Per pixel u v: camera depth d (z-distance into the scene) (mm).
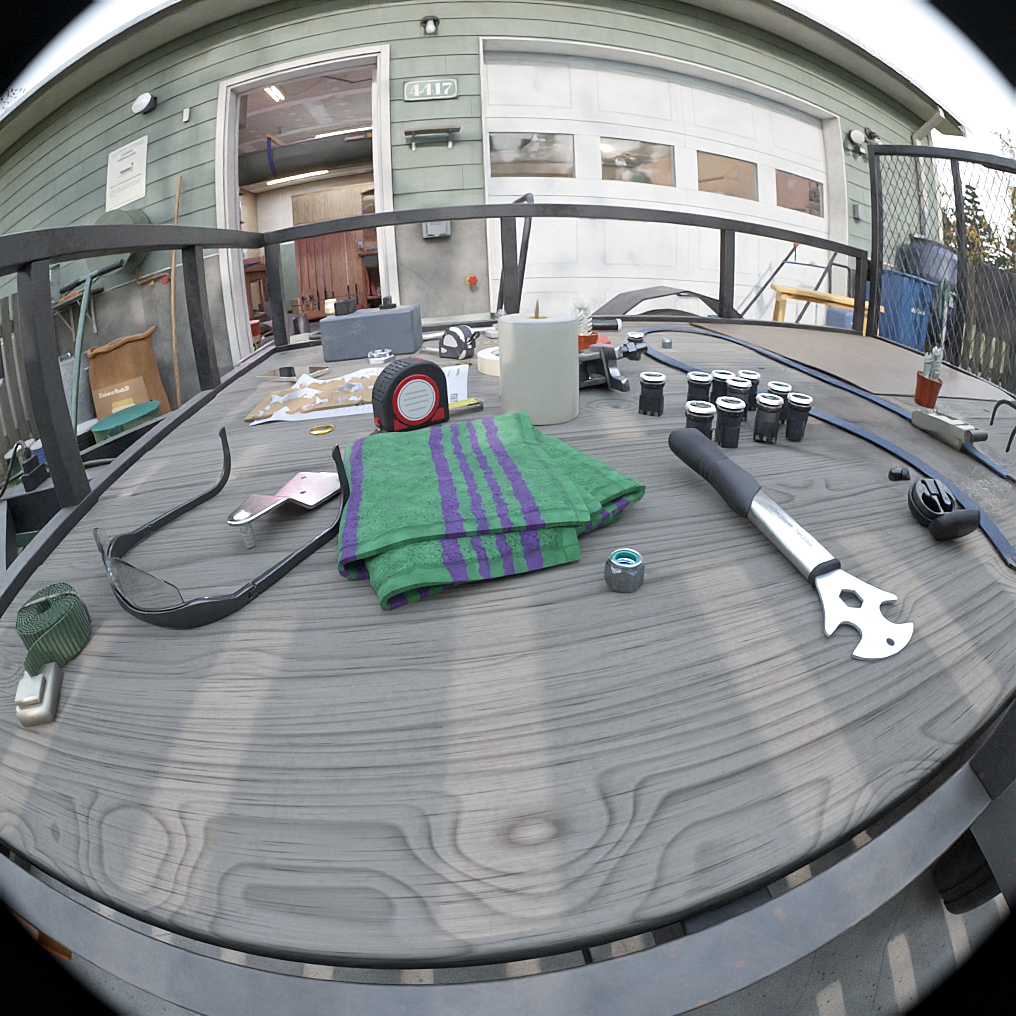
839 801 133
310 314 6455
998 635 180
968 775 108
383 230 2414
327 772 166
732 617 238
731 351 877
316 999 73
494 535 282
